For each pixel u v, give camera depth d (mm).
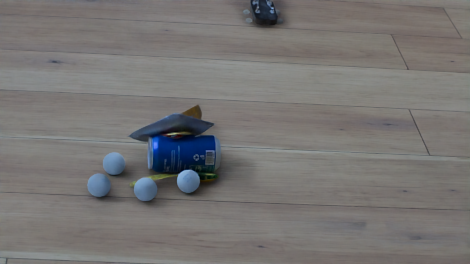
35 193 2009
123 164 2076
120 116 2293
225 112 2348
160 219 1971
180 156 2080
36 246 1865
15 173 2063
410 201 2096
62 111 2291
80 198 2008
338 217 2026
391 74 2585
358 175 2165
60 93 2360
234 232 1955
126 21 2723
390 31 2811
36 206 1972
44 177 2060
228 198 2051
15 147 2146
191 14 2795
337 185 2125
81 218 1951
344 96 2463
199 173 2107
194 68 2522
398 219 2037
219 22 2766
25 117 2255
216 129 2279
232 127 2293
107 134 2222
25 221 1927
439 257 1939
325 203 2065
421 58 2681
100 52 2555
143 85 2426
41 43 2572
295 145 2249
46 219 1939
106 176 2012
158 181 2083
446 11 2967
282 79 2511
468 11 2983
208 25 2743
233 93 2429
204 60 2564
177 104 2361
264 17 2758
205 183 2091
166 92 2406
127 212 1981
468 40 2806
